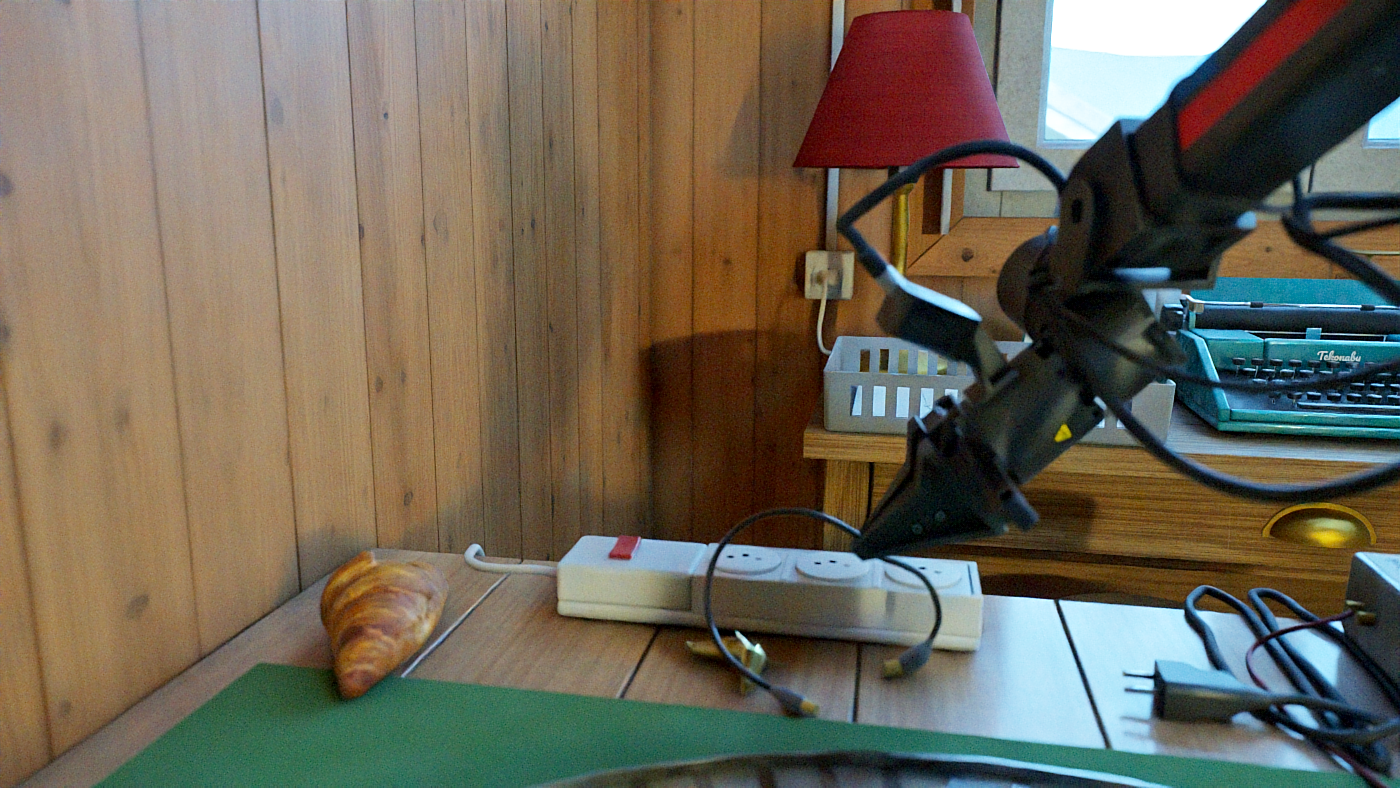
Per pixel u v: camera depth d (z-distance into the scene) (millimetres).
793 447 1772
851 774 507
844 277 1656
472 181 1017
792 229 1701
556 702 583
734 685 608
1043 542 1104
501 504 1130
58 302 522
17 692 509
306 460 750
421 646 657
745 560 690
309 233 741
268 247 694
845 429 1094
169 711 575
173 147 600
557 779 508
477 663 634
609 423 1542
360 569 643
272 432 708
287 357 721
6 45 486
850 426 1092
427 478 946
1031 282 558
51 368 520
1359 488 386
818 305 1717
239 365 669
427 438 942
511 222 1123
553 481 1300
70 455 534
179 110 604
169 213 599
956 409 575
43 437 517
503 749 535
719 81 1678
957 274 1648
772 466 1785
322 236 758
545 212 1228
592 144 1399
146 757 526
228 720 562
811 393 1748
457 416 1005
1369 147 1521
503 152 1092
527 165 1162
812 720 565
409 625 615
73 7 524
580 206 1359
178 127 604
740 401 1774
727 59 1669
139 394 581
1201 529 1070
